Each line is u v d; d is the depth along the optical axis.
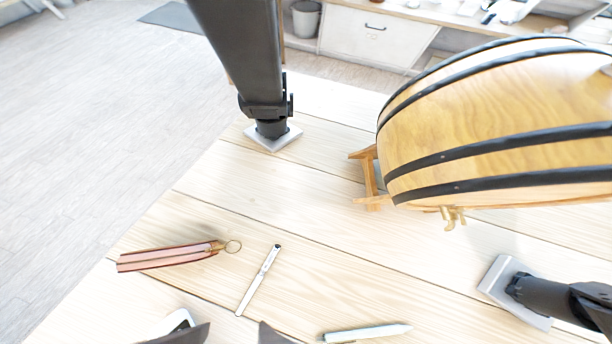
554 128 0.103
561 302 0.208
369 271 0.279
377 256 0.288
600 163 0.094
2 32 1.673
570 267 0.289
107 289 0.260
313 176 0.344
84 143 1.197
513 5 1.246
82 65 1.515
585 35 1.109
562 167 0.100
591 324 0.197
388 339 0.245
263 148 0.368
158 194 1.065
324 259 0.284
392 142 0.185
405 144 0.168
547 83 0.112
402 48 1.365
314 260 0.283
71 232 0.964
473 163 0.123
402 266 0.283
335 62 1.623
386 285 0.272
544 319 0.245
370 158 0.328
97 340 0.236
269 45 0.127
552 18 1.186
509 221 0.318
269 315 0.252
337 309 0.257
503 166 0.113
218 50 0.132
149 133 1.245
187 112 1.333
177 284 0.265
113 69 1.505
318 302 0.260
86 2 1.932
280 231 0.300
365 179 0.332
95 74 1.474
